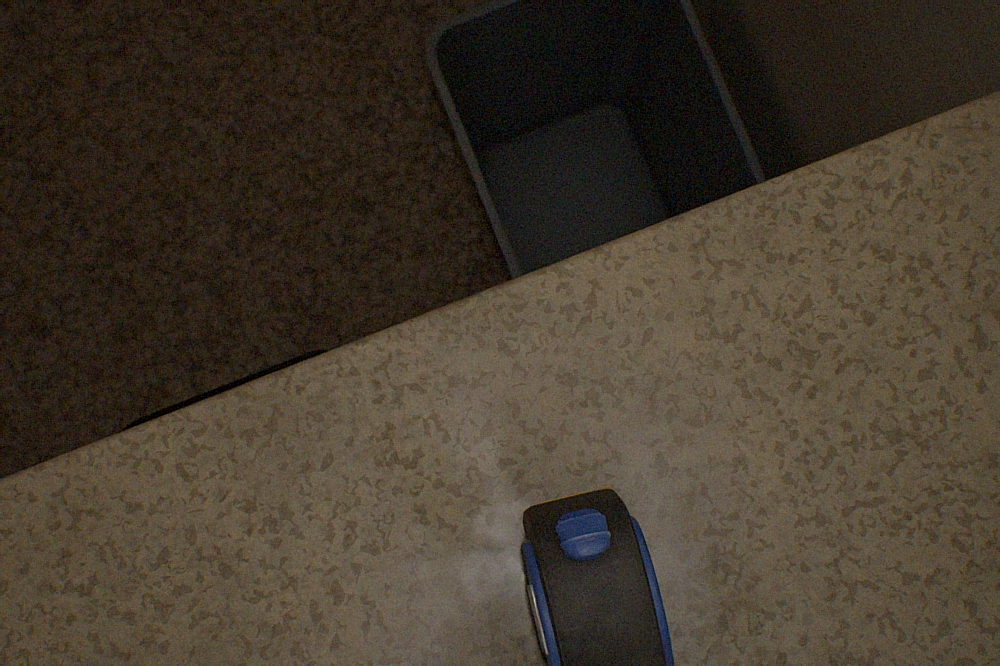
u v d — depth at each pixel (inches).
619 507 21.41
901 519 23.45
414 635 23.34
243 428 23.78
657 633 20.83
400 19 60.59
